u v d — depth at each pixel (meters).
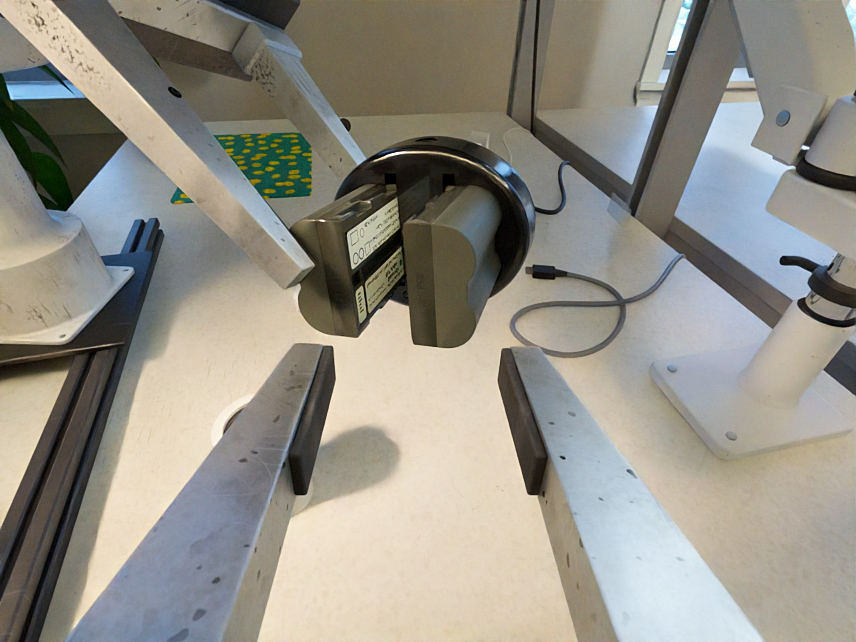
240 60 0.200
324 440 0.393
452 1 1.251
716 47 0.587
